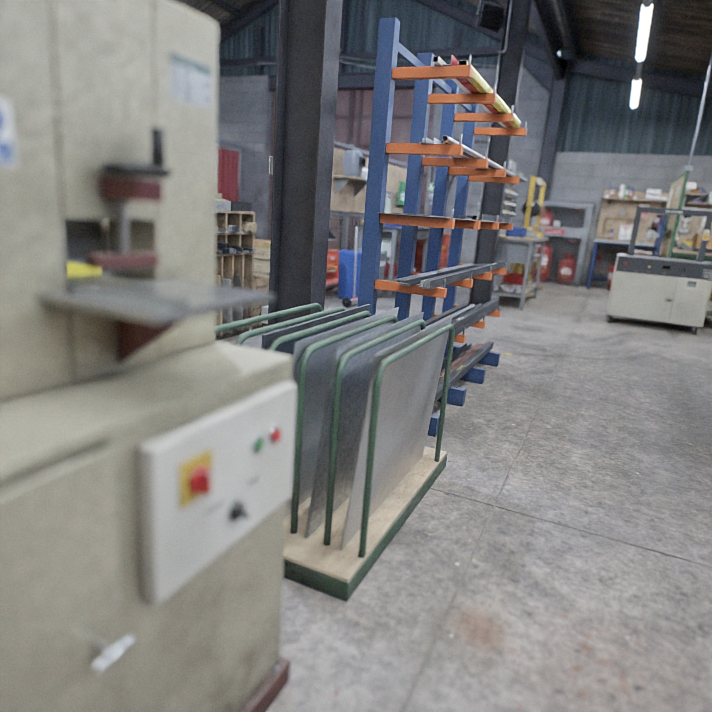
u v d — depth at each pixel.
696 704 1.282
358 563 1.584
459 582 1.657
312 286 2.704
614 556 1.841
